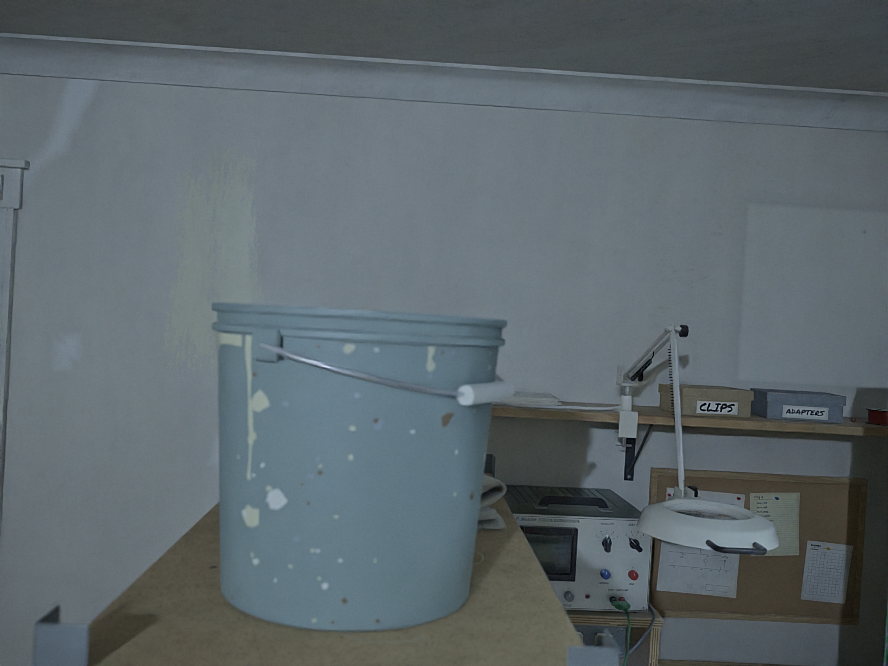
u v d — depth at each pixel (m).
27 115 1.968
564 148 2.013
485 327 0.640
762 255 2.033
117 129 1.976
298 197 1.992
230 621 0.610
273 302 1.993
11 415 1.975
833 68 1.812
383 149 1.998
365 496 0.594
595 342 2.021
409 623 0.616
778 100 1.999
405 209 2.001
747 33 1.636
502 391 0.656
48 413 1.978
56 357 1.977
